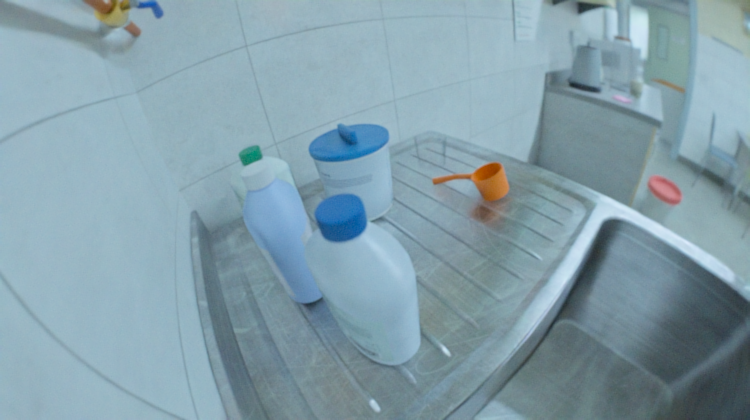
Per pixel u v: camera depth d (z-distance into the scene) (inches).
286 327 11.43
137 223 7.44
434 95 27.08
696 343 8.10
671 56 91.88
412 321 7.96
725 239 35.42
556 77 43.03
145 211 8.65
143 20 9.51
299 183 22.21
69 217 3.33
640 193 62.69
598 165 39.83
